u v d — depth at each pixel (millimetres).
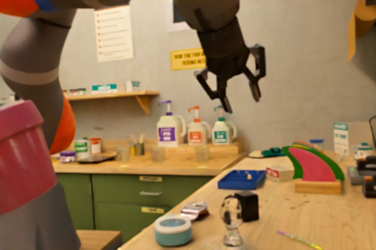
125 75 2515
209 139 2291
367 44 1942
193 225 887
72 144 2700
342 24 1979
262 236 789
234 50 589
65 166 2005
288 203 1033
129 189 1884
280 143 2157
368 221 847
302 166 1162
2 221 949
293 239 762
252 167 1643
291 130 2127
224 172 1564
